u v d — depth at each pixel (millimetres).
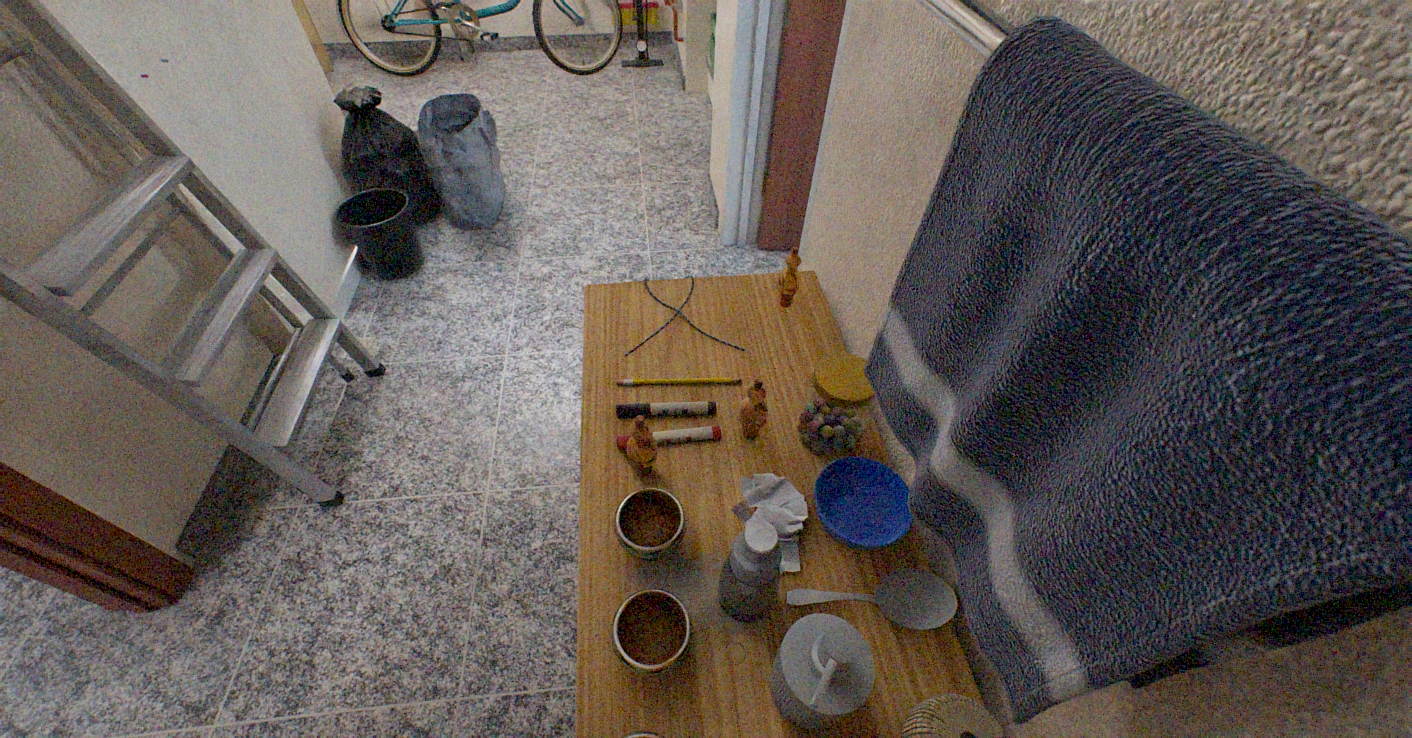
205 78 1306
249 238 1263
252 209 1430
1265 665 295
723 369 805
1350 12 243
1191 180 221
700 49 2798
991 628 355
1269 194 201
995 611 348
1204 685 329
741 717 520
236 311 1150
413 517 1356
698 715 521
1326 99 253
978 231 344
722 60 1780
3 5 944
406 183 1977
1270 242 195
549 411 1569
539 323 1799
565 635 1179
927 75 580
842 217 852
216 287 1188
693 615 581
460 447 1489
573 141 2588
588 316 876
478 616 1204
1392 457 161
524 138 2608
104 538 1066
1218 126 227
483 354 1710
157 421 1210
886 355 495
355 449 1483
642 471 677
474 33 2917
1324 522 181
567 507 1376
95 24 1048
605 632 570
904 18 619
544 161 2469
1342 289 177
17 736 1059
